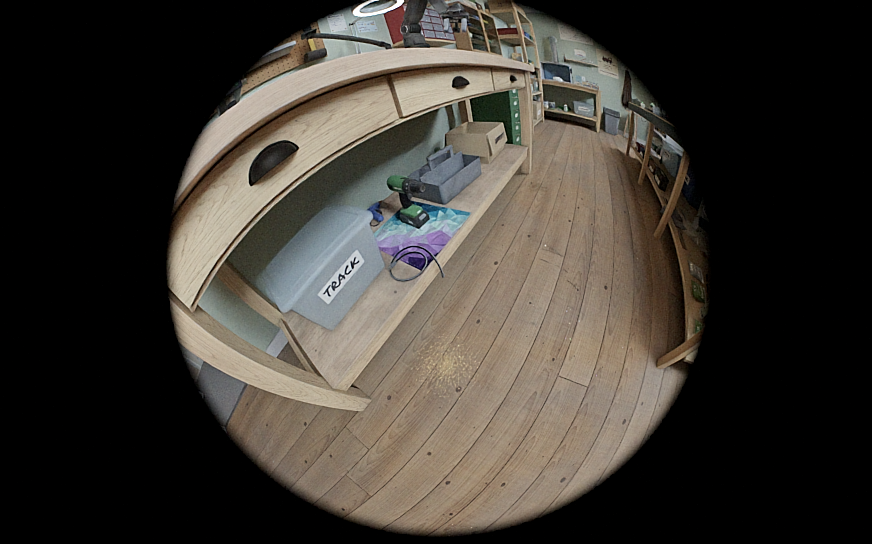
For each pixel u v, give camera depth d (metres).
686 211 0.651
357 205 1.079
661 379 0.376
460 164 1.098
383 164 1.113
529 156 1.342
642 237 0.852
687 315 0.353
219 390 0.666
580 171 1.408
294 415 0.624
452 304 0.892
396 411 0.633
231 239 0.203
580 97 2.184
